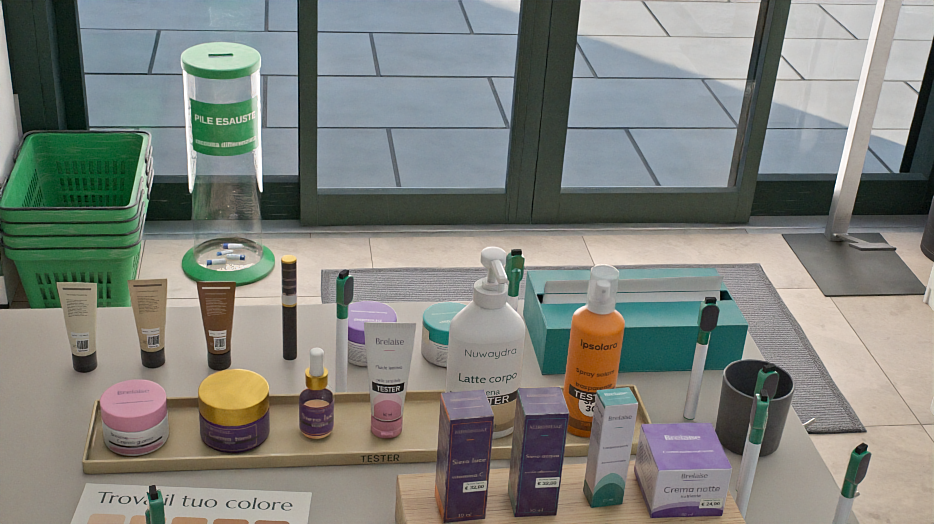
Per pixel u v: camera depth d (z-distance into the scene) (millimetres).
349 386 1342
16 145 3163
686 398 1322
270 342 1405
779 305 3291
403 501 1113
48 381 1317
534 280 1440
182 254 3338
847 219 3588
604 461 1096
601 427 1078
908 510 2616
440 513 1099
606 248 3510
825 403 2921
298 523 1150
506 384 1241
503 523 1096
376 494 1195
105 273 2945
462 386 1235
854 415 2887
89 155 3209
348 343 1365
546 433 1061
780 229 3675
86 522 1134
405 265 3361
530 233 3559
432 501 1116
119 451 1211
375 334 1216
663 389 1373
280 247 3403
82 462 1188
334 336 1423
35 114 3167
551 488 1093
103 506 1154
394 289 3241
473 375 1227
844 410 2902
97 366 1345
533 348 1427
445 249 3449
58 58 3200
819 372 3031
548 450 1071
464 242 3490
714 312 1261
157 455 1220
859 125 3440
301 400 1255
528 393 1074
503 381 1237
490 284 1198
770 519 1199
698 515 1118
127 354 1368
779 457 1282
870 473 2714
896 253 3578
